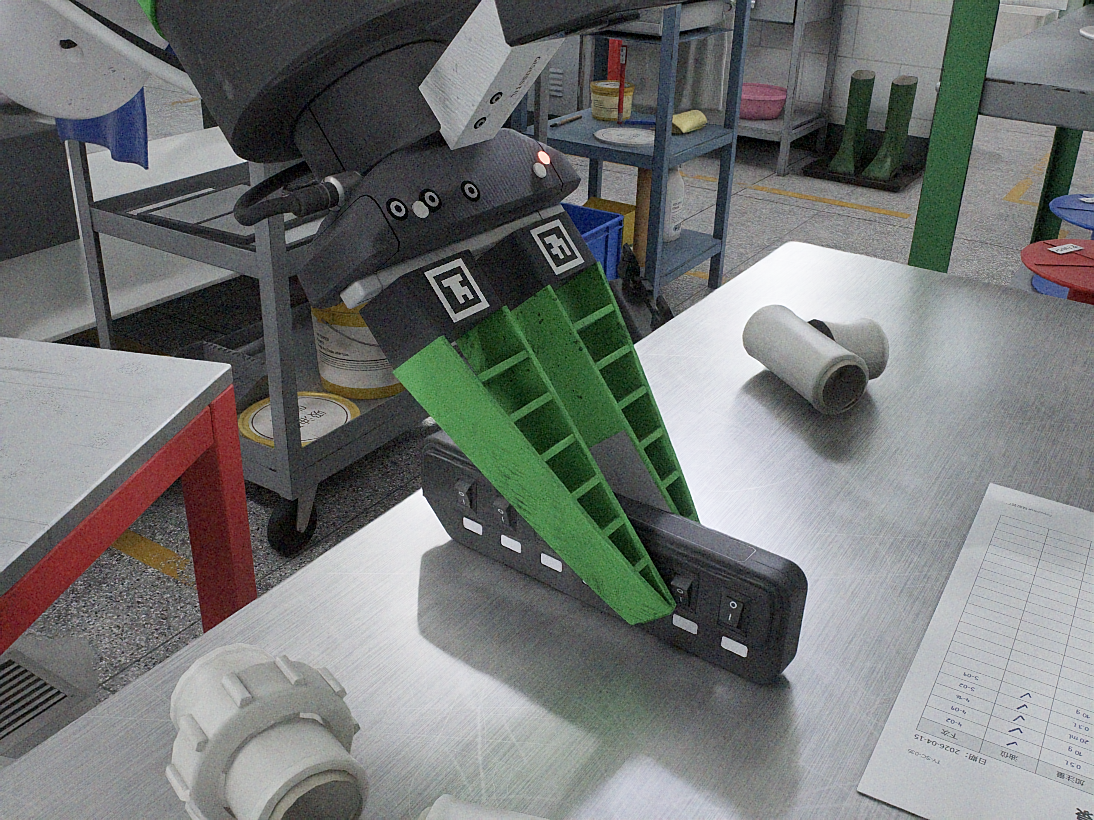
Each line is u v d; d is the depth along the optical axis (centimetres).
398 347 33.8
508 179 36.5
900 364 59.6
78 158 167.1
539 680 35.6
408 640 37.2
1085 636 38.3
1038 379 58.4
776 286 70.2
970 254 335.6
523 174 37.1
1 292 217.7
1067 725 34.1
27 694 146.9
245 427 179.0
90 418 71.4
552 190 38.0
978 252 337.7
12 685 148.1
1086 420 54.1
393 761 32.1
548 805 30.8
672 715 34.3
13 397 73.8
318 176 35.9
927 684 35.8
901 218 368.5
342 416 183.5
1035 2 595.3
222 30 32.7
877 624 38.8
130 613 163.9
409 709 34.2
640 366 38.7
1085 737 33.7
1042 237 170.5
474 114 33.2
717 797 31.3
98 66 44.3
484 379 33.3
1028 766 32.5
